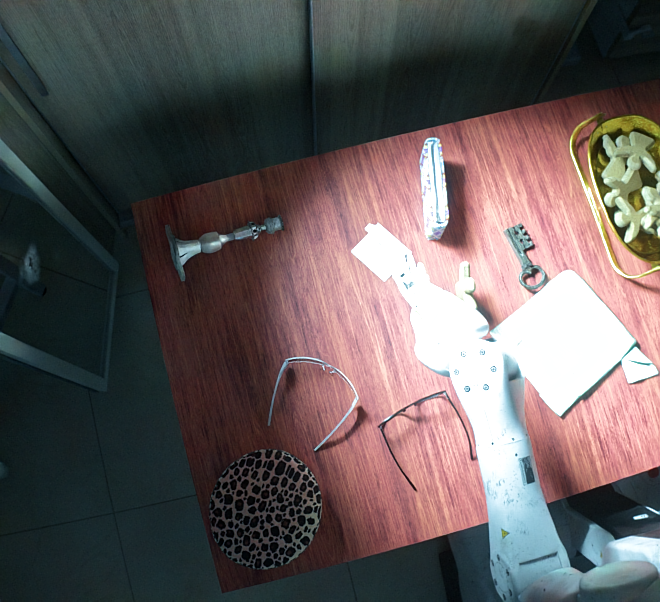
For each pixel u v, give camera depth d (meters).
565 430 1.435
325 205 1.527
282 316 1.481
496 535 1.101
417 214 1.523
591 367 1.447
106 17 1.322
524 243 1.499
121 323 2.267
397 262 1.250
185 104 1.713
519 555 1.066
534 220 1.521
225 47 1.526
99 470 2.177
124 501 2.160
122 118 1.697
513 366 1.142
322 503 1.408
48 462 2.181
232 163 2.095
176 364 1.462
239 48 1.543
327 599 2.103
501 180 1.538
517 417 1.111
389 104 1.893
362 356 1.465
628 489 1.614
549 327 1.469
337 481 1.417
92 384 2.004
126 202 2.165
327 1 1.395
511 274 1.498
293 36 1.549
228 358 1.464
